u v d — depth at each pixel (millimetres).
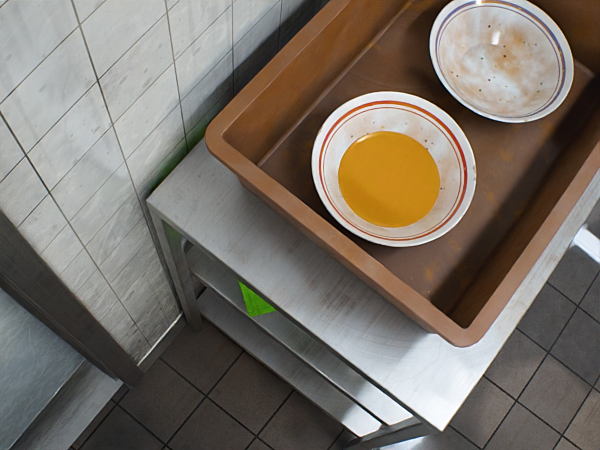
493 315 859
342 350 987
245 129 955
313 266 1019
